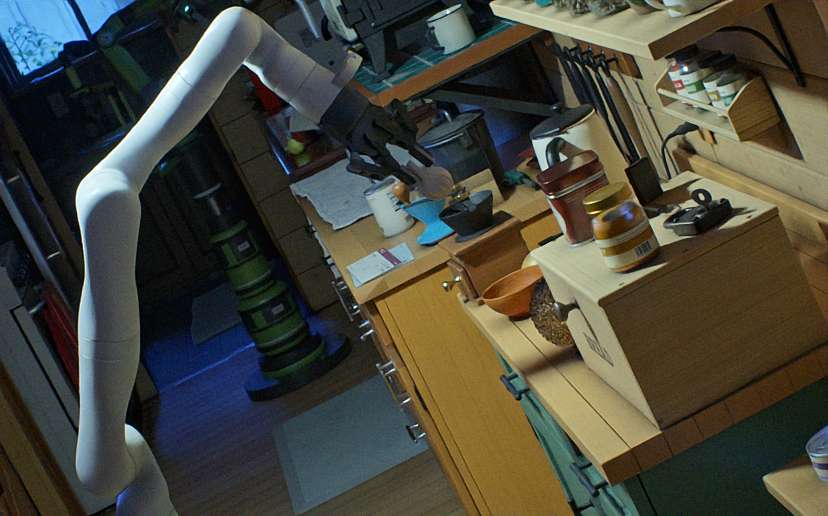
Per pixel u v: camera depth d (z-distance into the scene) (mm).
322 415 6486
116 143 9249
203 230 9396
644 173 2685
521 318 3164
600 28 2617
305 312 7989
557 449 3223
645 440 2424
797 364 2435
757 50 2710
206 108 2806
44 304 6533
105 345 2880
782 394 2439
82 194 2817
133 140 2840
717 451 2450
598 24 2654
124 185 2817
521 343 3038
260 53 2817
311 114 2793
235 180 9375
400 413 6115
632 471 2428
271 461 6307
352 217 4653
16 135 7567
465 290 3388
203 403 7396
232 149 7753
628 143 3723
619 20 2607
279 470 6178
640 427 2473
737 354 2430
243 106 7730
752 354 2433
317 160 5467
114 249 2822
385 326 4035
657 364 2414
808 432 2463
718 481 2457
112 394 2914
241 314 7055
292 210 7829
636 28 2491
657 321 2405
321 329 7620
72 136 9674
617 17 2637
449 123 4272
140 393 7813
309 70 2782
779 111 2756
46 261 6968
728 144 3148
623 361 2437
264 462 6332
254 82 6910
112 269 2836
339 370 6948
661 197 2687
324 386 6844
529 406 3367
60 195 9288
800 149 2747
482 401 4069
